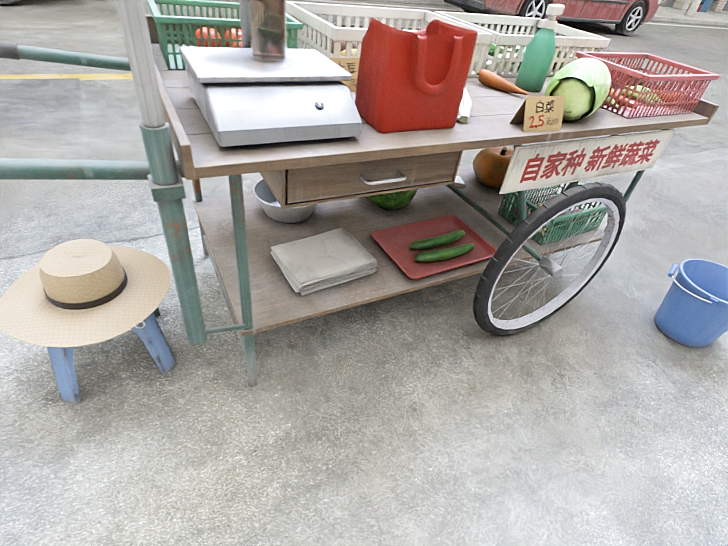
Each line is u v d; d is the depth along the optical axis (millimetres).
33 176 654
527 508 1066
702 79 1264
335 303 1193
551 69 1515
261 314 1126
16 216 1723
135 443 1073
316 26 1170
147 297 1116
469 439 1194
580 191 1162
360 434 1166
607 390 1392
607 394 1379
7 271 1480
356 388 1280
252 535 947
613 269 1949
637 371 1473
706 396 1423
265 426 1151
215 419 1149
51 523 919
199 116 861
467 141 937
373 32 847
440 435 1193
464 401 1291
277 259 1269
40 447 1038
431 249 1455
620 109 1288
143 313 1080
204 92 753
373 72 875
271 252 1292
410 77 857
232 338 1371
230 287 1192
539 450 1194
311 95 816
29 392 1145
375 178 1006
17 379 1170
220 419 1151
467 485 1092
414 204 1686
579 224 1617
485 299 1270
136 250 1279
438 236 1460
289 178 899
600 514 1076
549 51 1264
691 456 1238
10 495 950
